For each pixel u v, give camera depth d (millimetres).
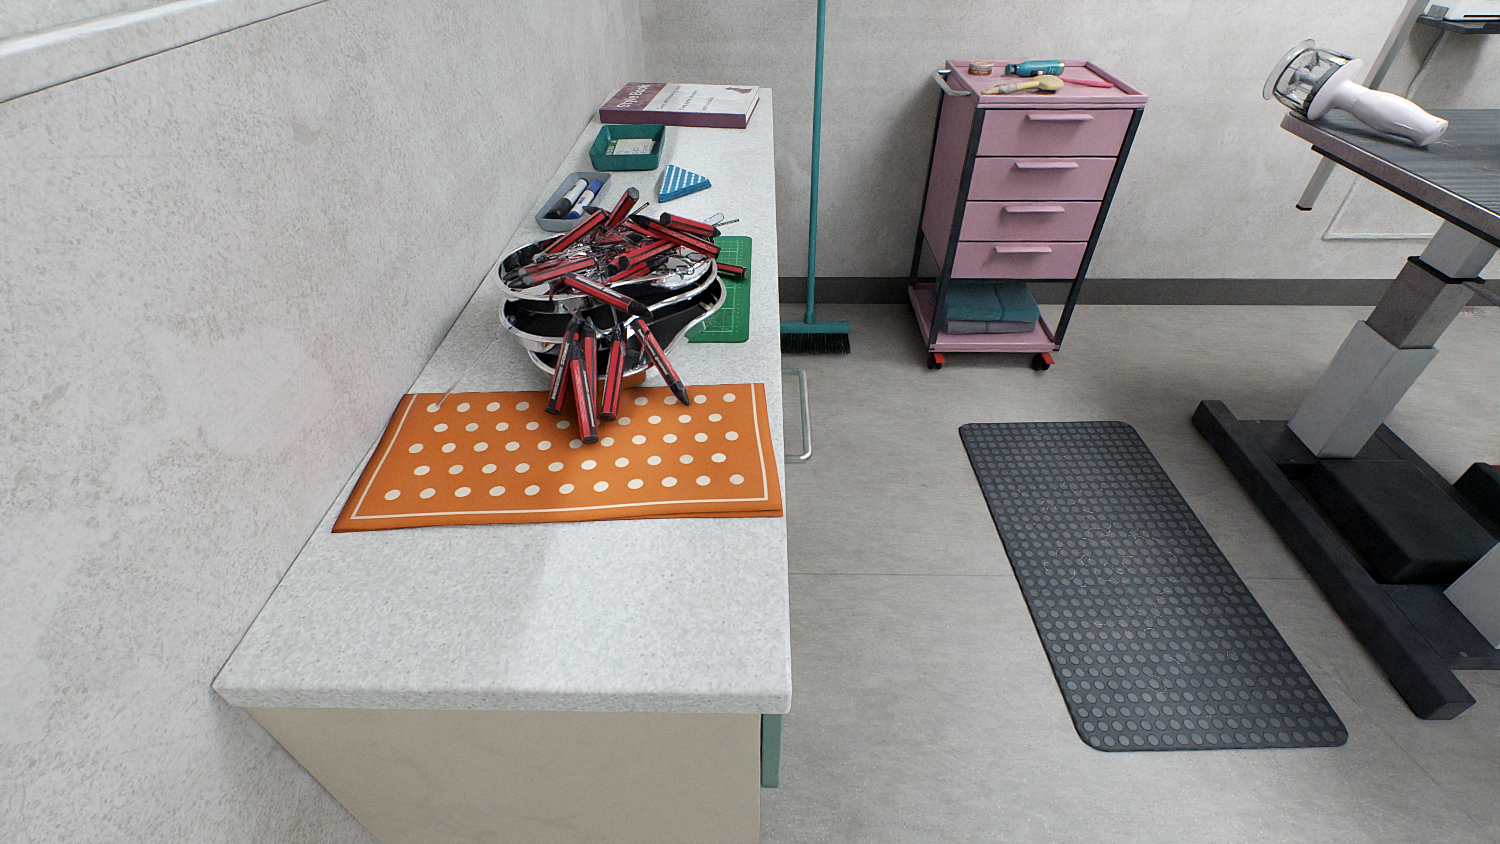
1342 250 2368
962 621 1471
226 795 447
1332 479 1646
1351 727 1288
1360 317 2441
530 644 451
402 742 488
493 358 713
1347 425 1680
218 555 439
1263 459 1748
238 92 453
